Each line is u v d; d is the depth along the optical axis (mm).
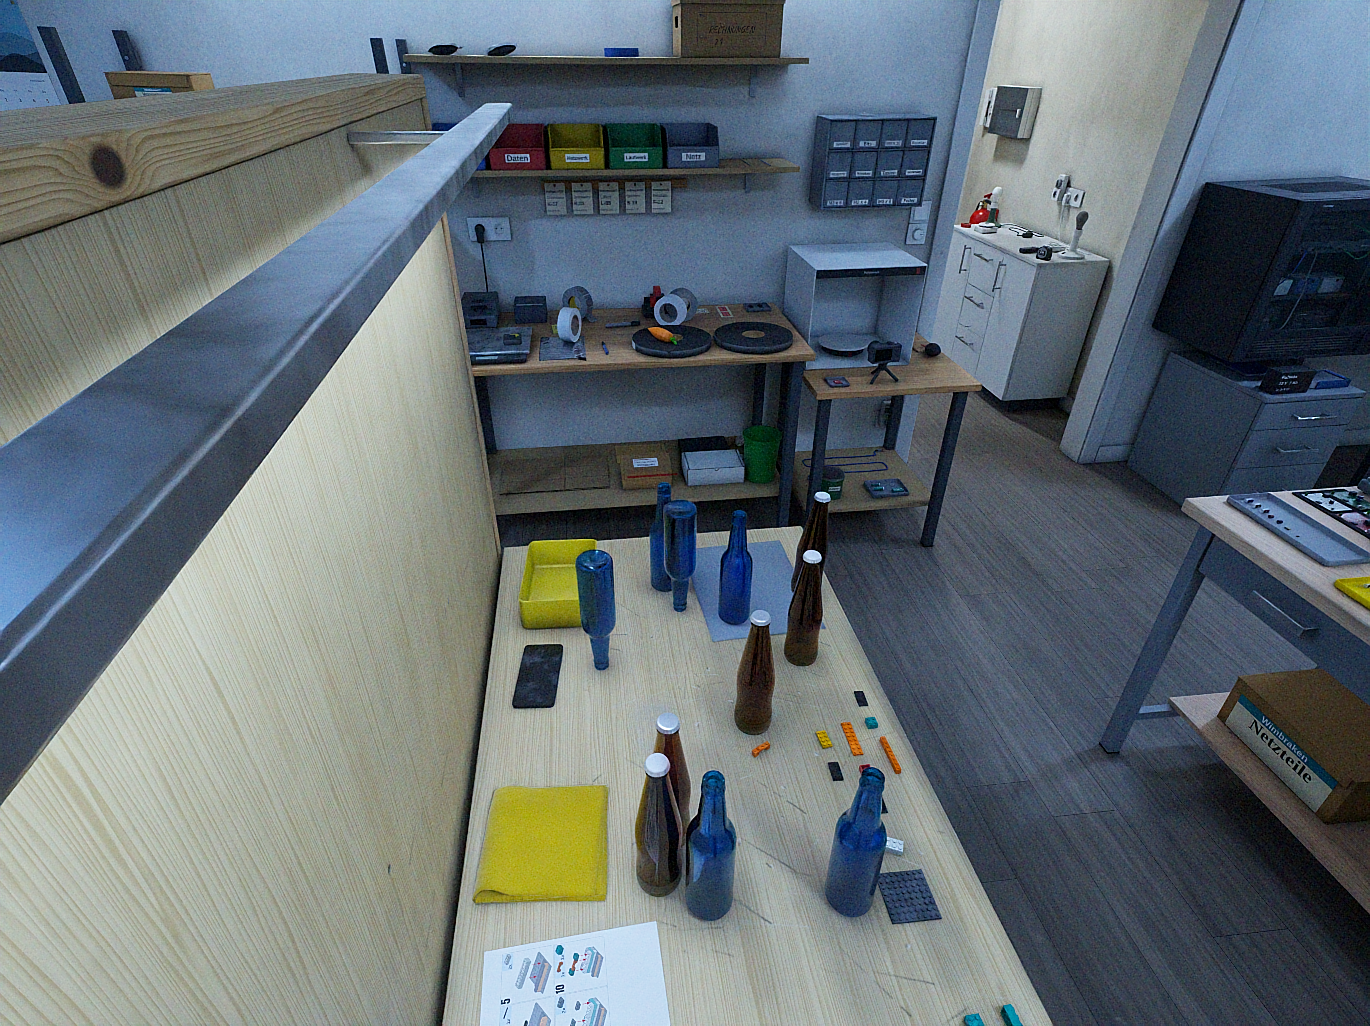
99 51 2376
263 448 181
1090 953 1727
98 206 343
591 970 873
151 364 190
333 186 682
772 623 1394
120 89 2175
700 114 2681
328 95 679
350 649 635
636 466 2924
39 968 286
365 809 649
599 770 1112
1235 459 3117
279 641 500
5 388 286
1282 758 1914
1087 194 4020
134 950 339
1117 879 1878
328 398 625
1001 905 1817
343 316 248
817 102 2713
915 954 892
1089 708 2357
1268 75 2889
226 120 474
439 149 594
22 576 115
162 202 401
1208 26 2868
